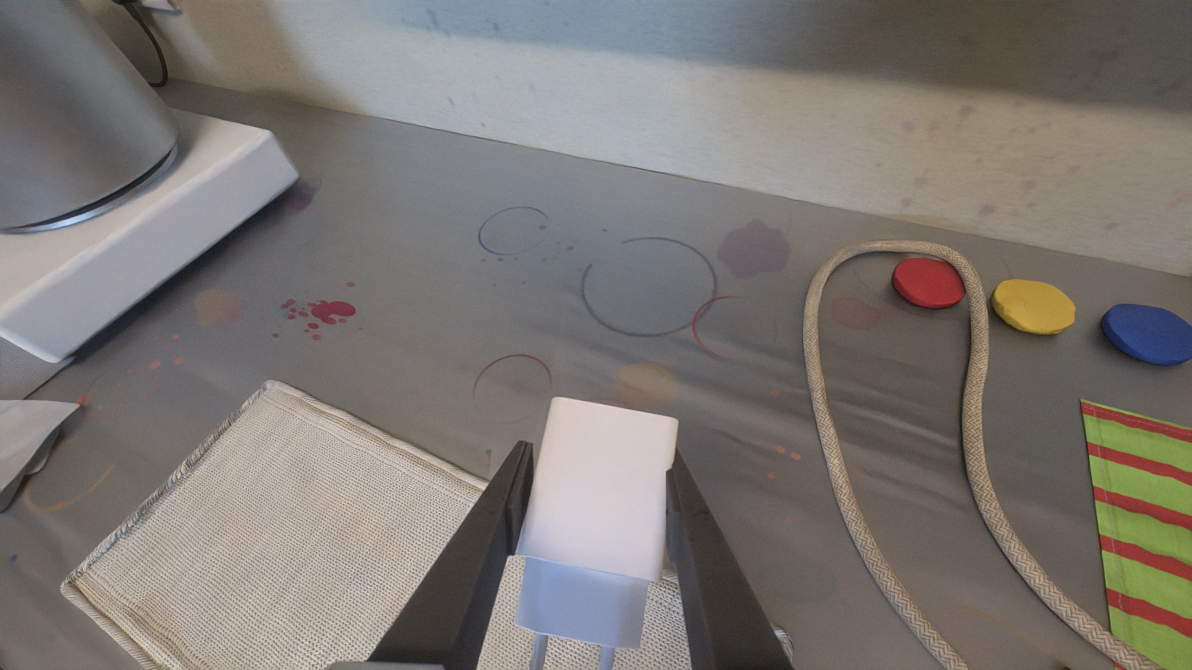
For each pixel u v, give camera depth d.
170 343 0.444
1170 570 0.263
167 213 0.458
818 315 0.390
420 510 0.320
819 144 0.431
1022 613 0.259
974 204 0.412
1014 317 0.358
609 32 0.439
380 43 0.568
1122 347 0.340
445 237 0.496
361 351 0.415
